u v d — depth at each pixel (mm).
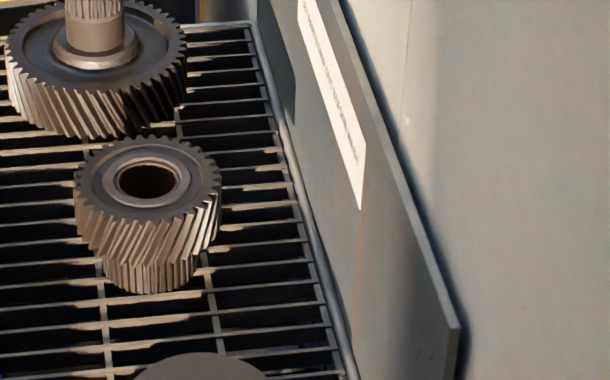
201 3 2500
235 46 1697
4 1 1745
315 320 1430
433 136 1028
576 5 729
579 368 768
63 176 1508
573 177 753
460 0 933
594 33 708
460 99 952
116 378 1281
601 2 695
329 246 1376
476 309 955
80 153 1531
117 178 1324
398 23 1103
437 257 1045
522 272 851
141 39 1527
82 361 1302
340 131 1273
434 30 1002
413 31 1060
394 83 1133
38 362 1294
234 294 1366
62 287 1363
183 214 1286
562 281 783
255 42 1697
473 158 933
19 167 1494
